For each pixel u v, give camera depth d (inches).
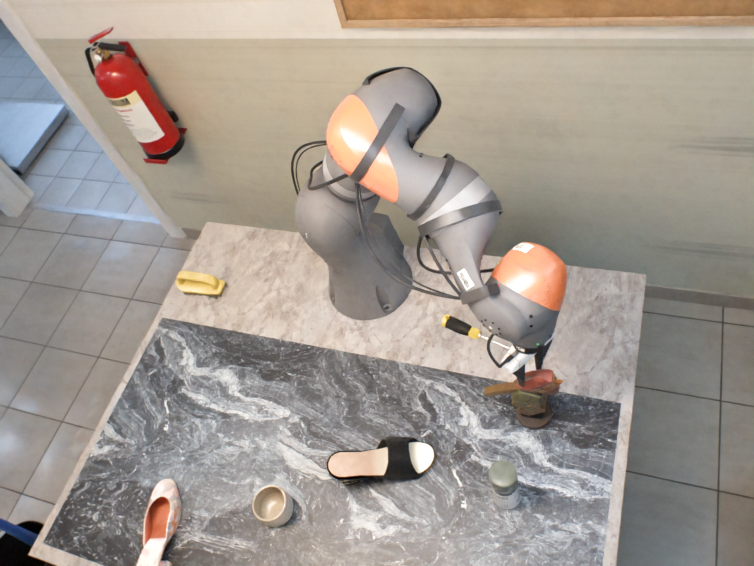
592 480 55.04
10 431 107.67
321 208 56.97
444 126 79.07
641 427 85.41
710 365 87.97
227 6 73.33
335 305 70.38
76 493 65.25
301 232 59.37
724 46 59.82
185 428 66.66
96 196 136.78
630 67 64.59
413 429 61.14
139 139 88.84
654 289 93.60
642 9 58.53
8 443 106.41
